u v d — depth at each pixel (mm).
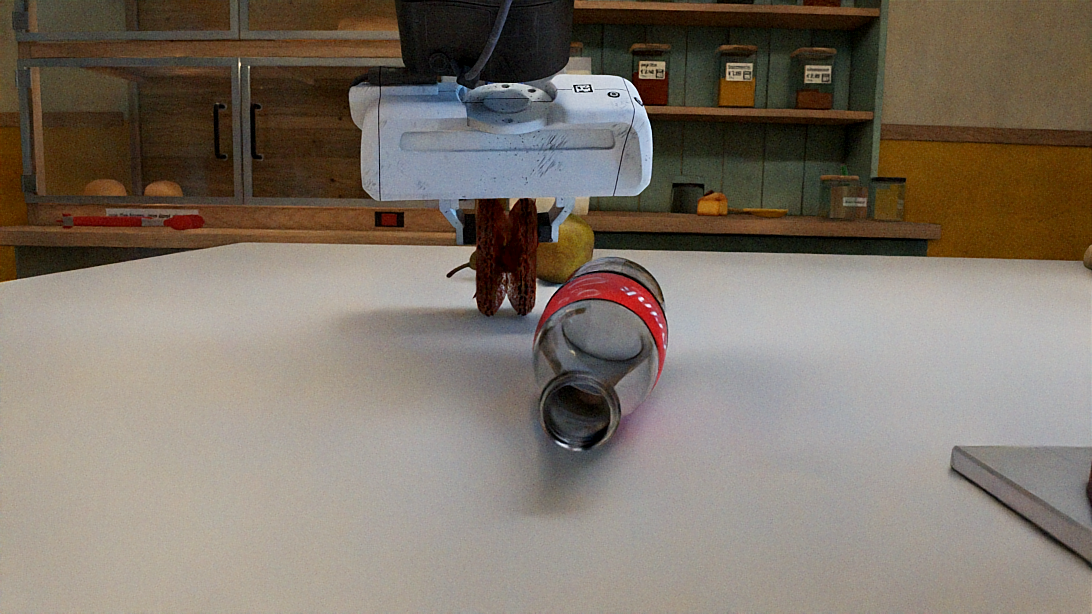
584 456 277
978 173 1951
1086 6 1882
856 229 1486
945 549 205
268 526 213
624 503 235
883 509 232
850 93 1910
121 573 184
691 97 1928
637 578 188
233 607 171
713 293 753
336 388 364
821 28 1884
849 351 477
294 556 196
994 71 1913
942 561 198
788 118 1808
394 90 493
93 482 240
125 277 793
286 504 228
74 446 273
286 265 948
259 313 579
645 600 178
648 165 524
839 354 467
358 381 379
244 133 1530
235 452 272
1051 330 570
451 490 243
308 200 1546
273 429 300
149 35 1506
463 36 443
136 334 486
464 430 304
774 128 1934
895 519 225
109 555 193
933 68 1916
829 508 233
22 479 241
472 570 191
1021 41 1900
